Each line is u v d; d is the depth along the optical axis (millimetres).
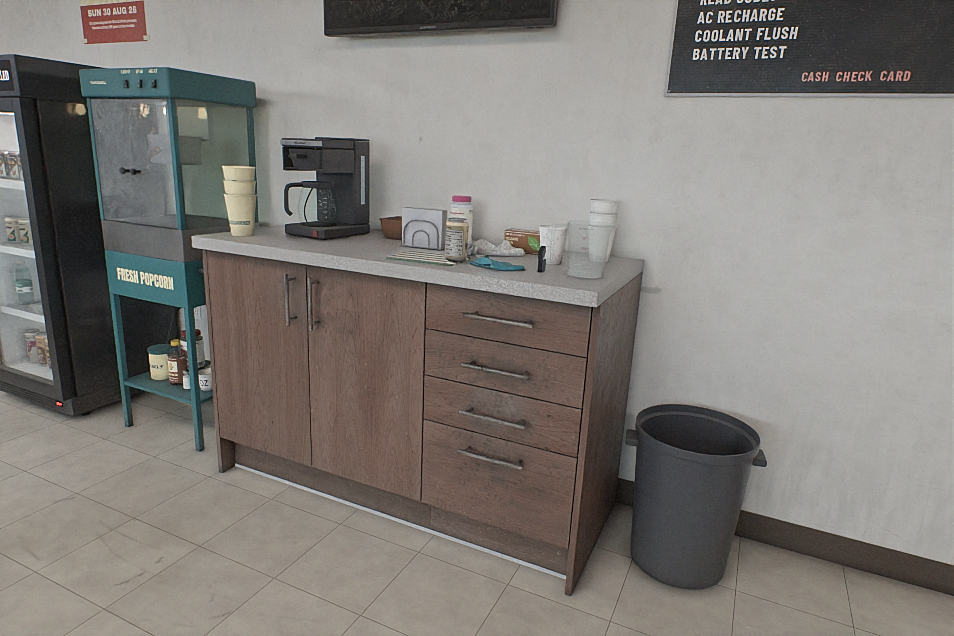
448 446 1803
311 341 1948
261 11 2433
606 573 1836
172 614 1596
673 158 1884
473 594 1721
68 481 2187
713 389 1986
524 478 1712
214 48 2578
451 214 2075
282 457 2221
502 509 1768
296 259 1848
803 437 1898
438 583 1759
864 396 1799
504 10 1925
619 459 2159
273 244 1929
